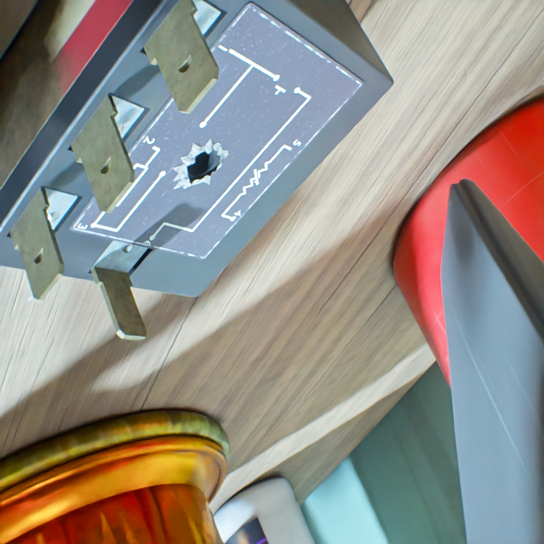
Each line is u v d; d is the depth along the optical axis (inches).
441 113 7.39
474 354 3.42
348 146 6.96
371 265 9.23
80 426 8.34
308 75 4.49
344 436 14.67
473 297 3.40
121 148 3.68
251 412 10.87
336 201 7.60
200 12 3.70
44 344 6.72
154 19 3.55
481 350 3.33
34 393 7.26
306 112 4.75
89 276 4.83
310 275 8.54
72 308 6.54
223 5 3.72
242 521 13.39
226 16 3.79
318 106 4.77
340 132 5.13
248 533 13.27
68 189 4.12
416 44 6.31
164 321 7.58
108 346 7.36
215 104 4.25
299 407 11.85
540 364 2.78
